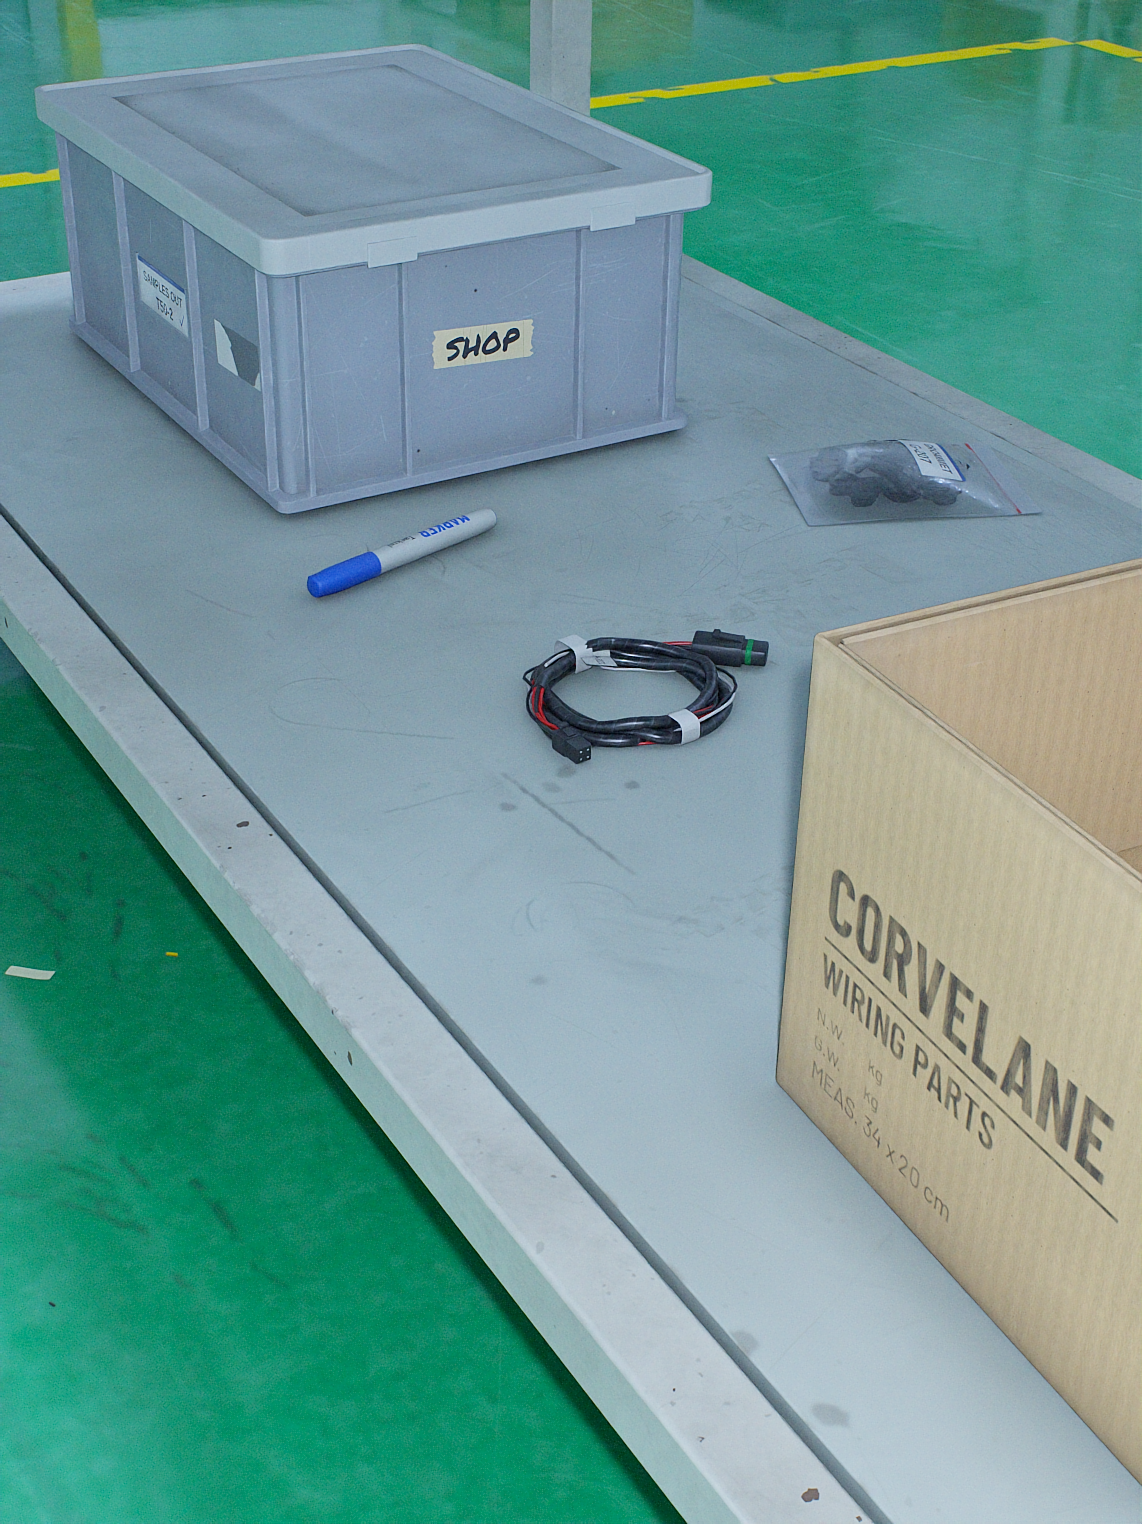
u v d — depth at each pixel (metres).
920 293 2.278
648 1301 0.734
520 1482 0.906
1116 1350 0.660
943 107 2.980
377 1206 1.051
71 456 1.360
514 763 1.039
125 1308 0.989
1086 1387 0.679
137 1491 0.899
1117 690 0.804
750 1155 0.796
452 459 1.328
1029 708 0.786
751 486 1.336
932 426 1.428
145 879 1.294
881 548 1.260
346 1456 0.917
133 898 1.277
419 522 1.281
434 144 1.370
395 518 1.285
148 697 1.094
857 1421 0.687
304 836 0.980
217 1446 0.920
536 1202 0.775
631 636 1.157
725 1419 0.689
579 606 1.188
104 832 1.339
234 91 1.482
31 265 2.311
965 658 0.758
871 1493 0.662
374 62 1.568
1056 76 3.153
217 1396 0.944
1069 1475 0.669
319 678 1.111
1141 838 0.854
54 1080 1.130
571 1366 0.746
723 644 1.123
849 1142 0.787
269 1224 1.039
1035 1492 0.663
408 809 1.002
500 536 1.266
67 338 1.548
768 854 0.973
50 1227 1.034
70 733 1.445
